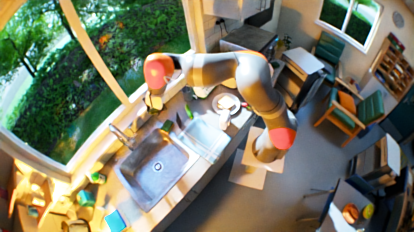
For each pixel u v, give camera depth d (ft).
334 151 5.234
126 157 3.129
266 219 4.327
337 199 2.384
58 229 1.495
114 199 2.570
